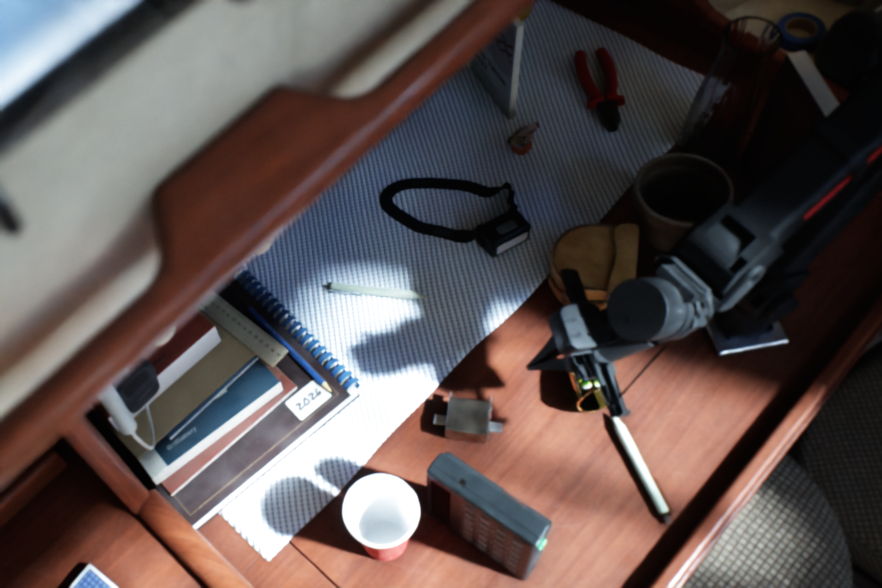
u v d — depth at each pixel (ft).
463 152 4.366
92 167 1.374
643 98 4.367
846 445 4.526
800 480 3.941
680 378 3.626
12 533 3.581
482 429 3.542
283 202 1.571
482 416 3.569
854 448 4.511
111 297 1.726
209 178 1.559
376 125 1.637
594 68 4.511
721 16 4.325
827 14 4.351
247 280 4.074
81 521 3.563
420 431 3.679
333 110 1.623
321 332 3.976
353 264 4.133
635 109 4.341
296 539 3.529
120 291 1.738
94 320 1.738
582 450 3.537
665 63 4.458
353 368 3.863
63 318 1.636
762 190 2.836
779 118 3.696
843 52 3.967
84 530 3.542
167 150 1.509
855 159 2.702
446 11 2.023
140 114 1.374
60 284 1.544
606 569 3.297
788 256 3.200
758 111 4.235
